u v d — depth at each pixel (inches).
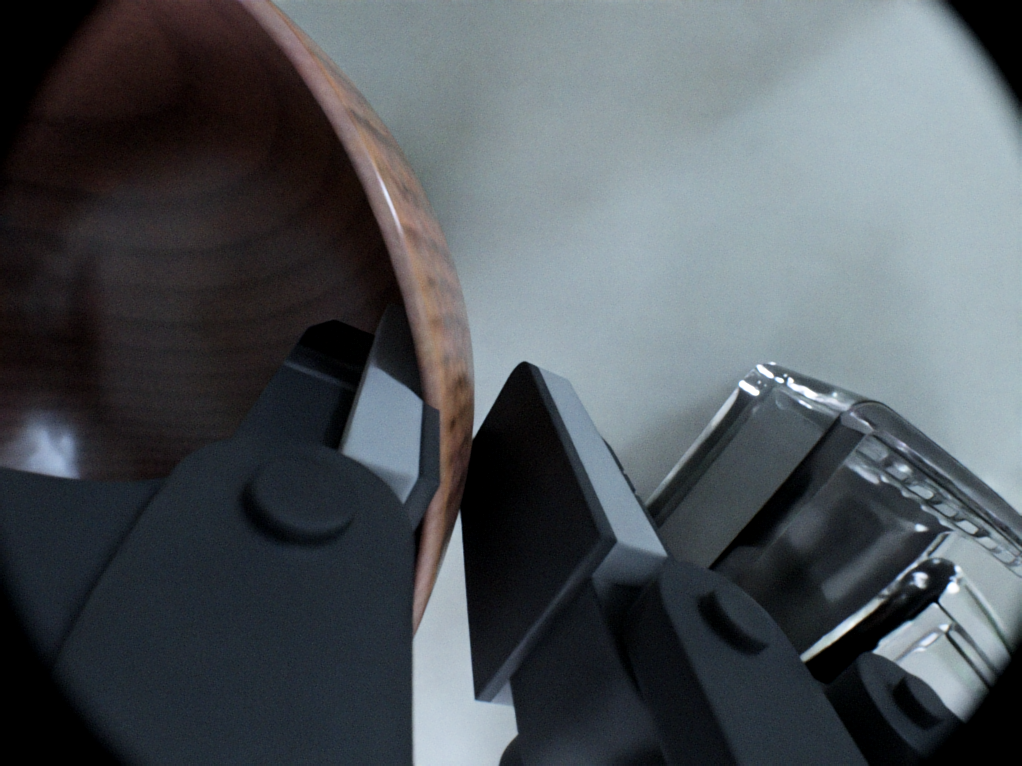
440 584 4.82
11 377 3.40
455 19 3.68
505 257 4.05
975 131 3.35
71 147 3.03
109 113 2.95
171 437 4.12
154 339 4.03
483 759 5.31
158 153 3.34
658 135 3.70
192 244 3.81
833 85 3.45
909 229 3.61
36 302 3.48
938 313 3.71
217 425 4.16
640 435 4.24
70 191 3.27
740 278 3.86
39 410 3.57
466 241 4.06
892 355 3.83
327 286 3.79
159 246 3.79
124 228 3.65
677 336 4.02
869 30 3.31
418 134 3.92
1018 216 3.44
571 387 2.59
